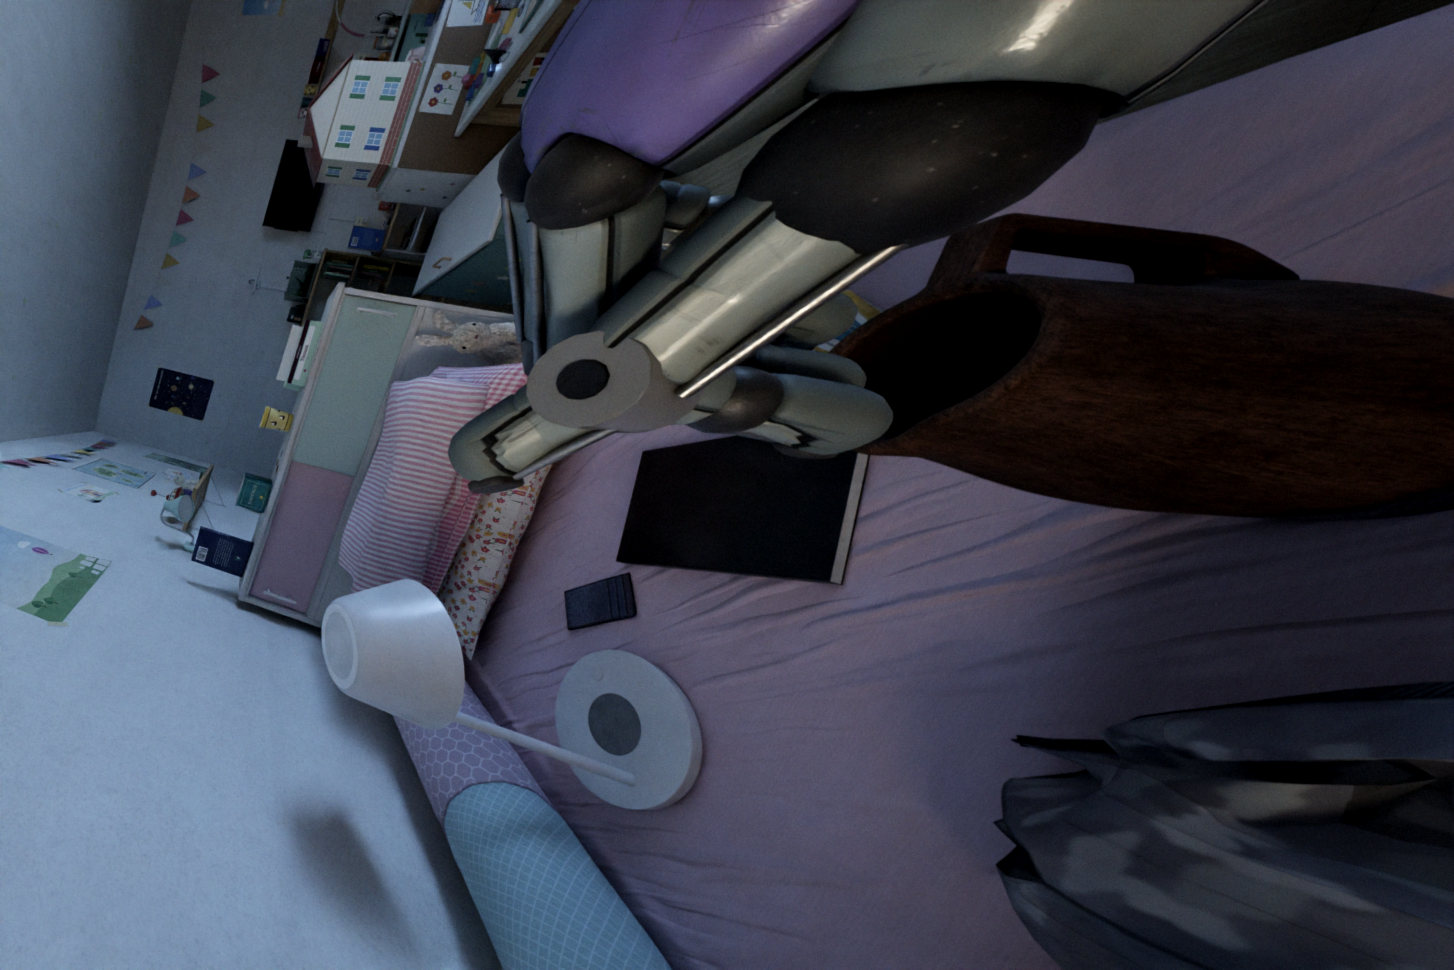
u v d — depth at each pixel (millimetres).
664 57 61
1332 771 215
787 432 86
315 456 1260
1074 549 305
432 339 1055
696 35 58
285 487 1311
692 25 58
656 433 641
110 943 484
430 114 2118
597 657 611
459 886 647
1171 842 227
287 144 3847
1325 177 264
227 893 562
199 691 939
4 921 481
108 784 673
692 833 466
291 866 616
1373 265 245
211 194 4187
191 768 739
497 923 504
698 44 58
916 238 53
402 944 553
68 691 846
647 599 586
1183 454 229
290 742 854
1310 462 213
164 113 4181
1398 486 210
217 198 4176
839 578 412
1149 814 234
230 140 4083
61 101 2594
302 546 1317
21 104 2277
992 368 304
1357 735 199
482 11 2016
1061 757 277
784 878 394
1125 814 239
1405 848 193
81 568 1386
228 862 601
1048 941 258
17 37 2118
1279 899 203
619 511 665
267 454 4329
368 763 849
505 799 591
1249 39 591
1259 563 252
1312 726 208
